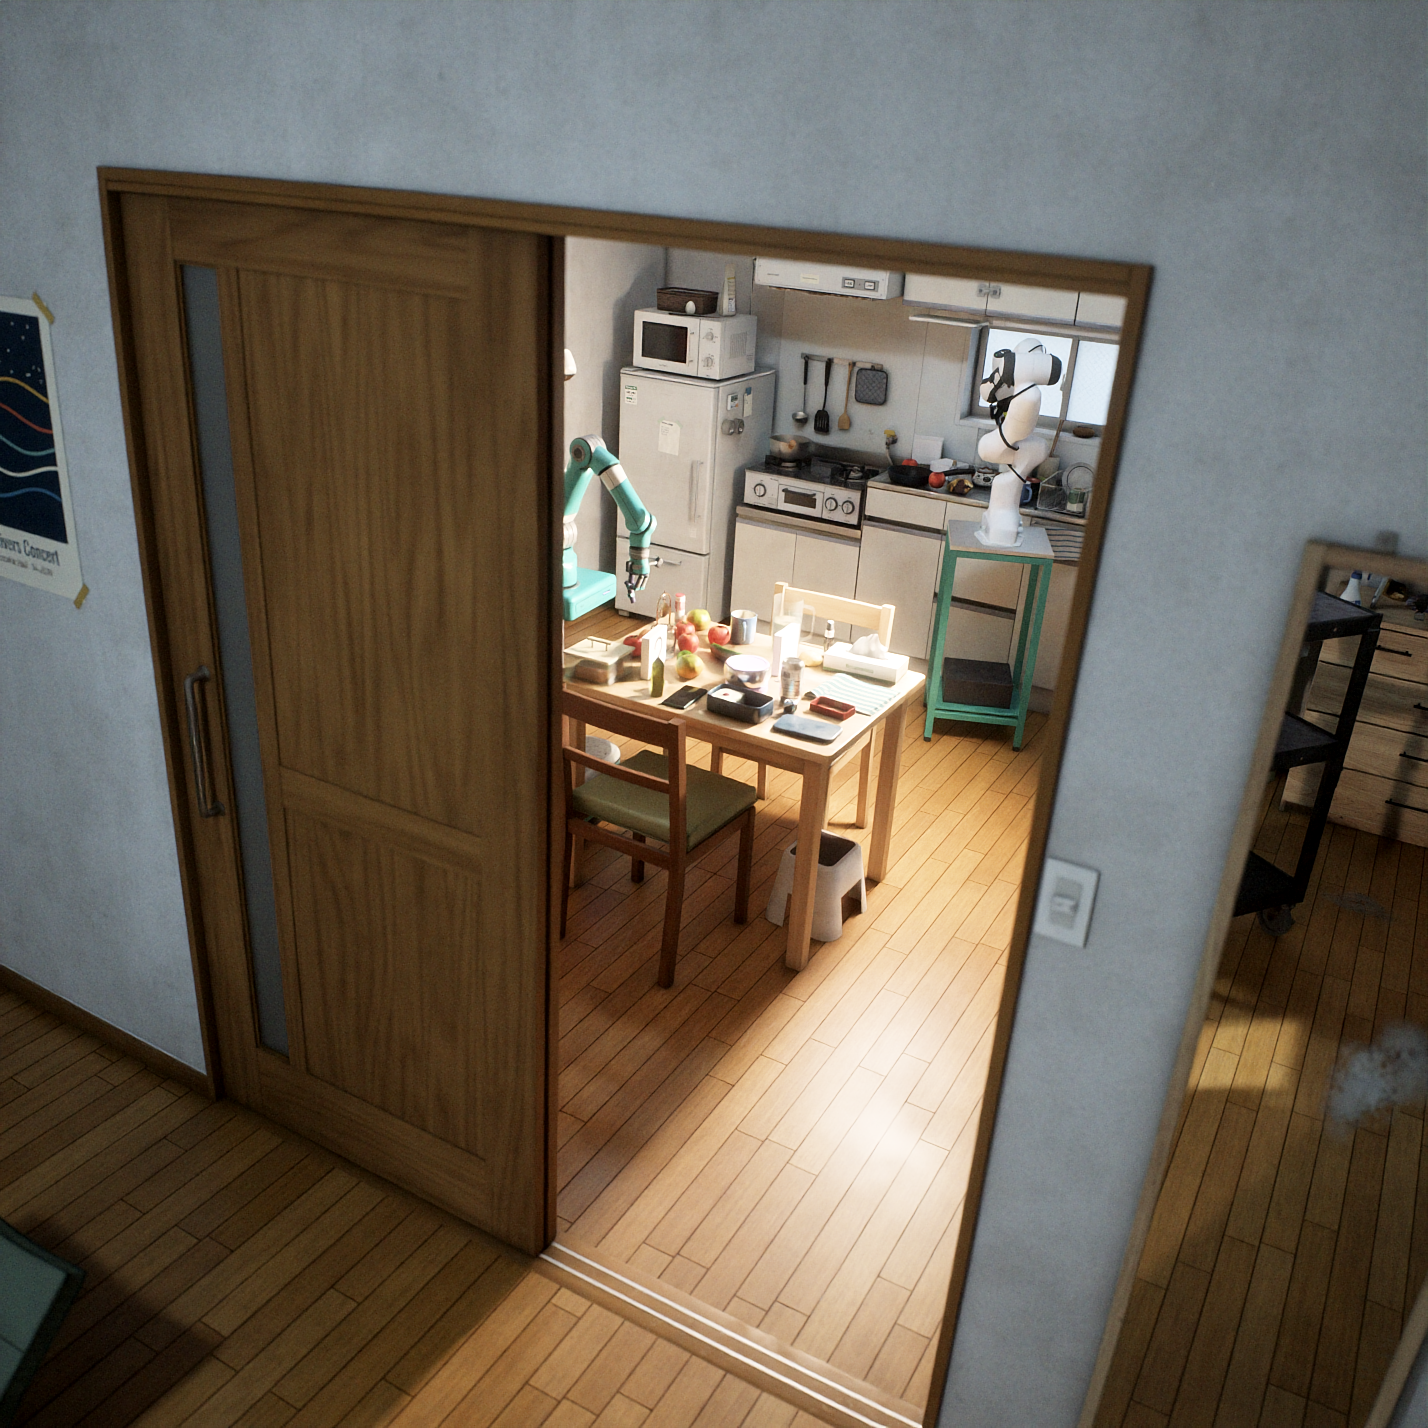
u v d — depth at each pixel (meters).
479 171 1.848
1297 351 1.418
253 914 2.763
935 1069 3.299
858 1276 2.678
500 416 1.993
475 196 1.865
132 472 2.419
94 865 2.954
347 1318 2.499
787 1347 2.504
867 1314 2.590
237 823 2.679
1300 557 1.487
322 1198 2.777
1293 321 1.410
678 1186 2.876
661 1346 2.491
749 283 6.004
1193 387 1.482
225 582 2.452
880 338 5.783
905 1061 3.320
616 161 1.739
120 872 2.910
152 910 2.897
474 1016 2.506
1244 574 1.523
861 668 3.819
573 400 5.788
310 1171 2.846
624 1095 3.136
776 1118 3.096
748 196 1.666
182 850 2.744
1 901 3.230
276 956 2.773
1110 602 1.611
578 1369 2.431
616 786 3.631
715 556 5.973
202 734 2.620
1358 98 1.309
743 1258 2.702
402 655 2.275
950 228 1.556
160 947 2.931
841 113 1.573
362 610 2.286
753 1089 3.184
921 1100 3.188
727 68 1.623
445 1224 2.734
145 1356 2.380
